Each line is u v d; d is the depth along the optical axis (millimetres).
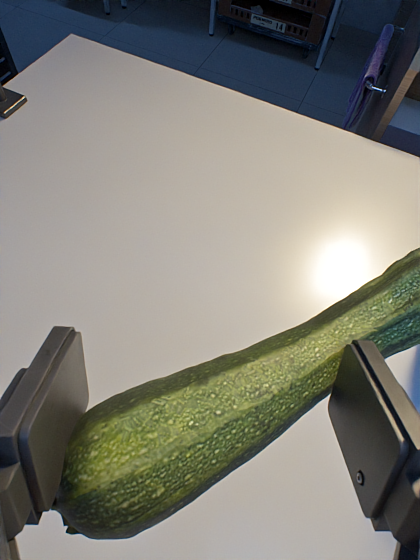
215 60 2110
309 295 535
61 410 96
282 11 2190
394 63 957
